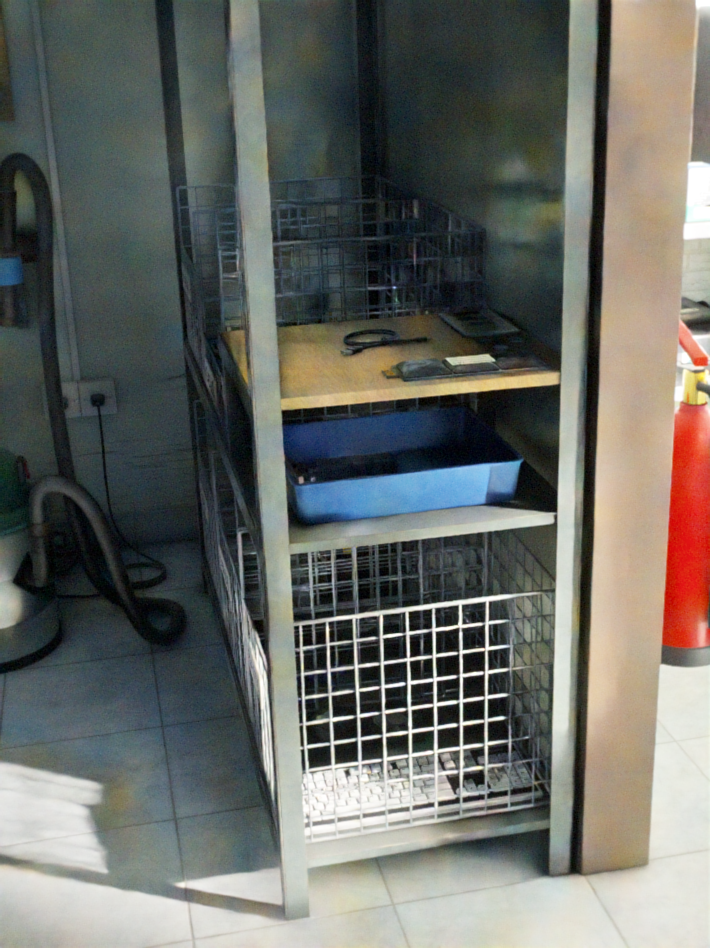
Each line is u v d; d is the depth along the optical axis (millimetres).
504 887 1916
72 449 3092
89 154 2872
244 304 1559
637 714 1853
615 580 1768
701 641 1900
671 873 1934
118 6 2782
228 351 1826
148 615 2825
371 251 2735
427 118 2350
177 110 2587
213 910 1889
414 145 2460
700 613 1883
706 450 1798
